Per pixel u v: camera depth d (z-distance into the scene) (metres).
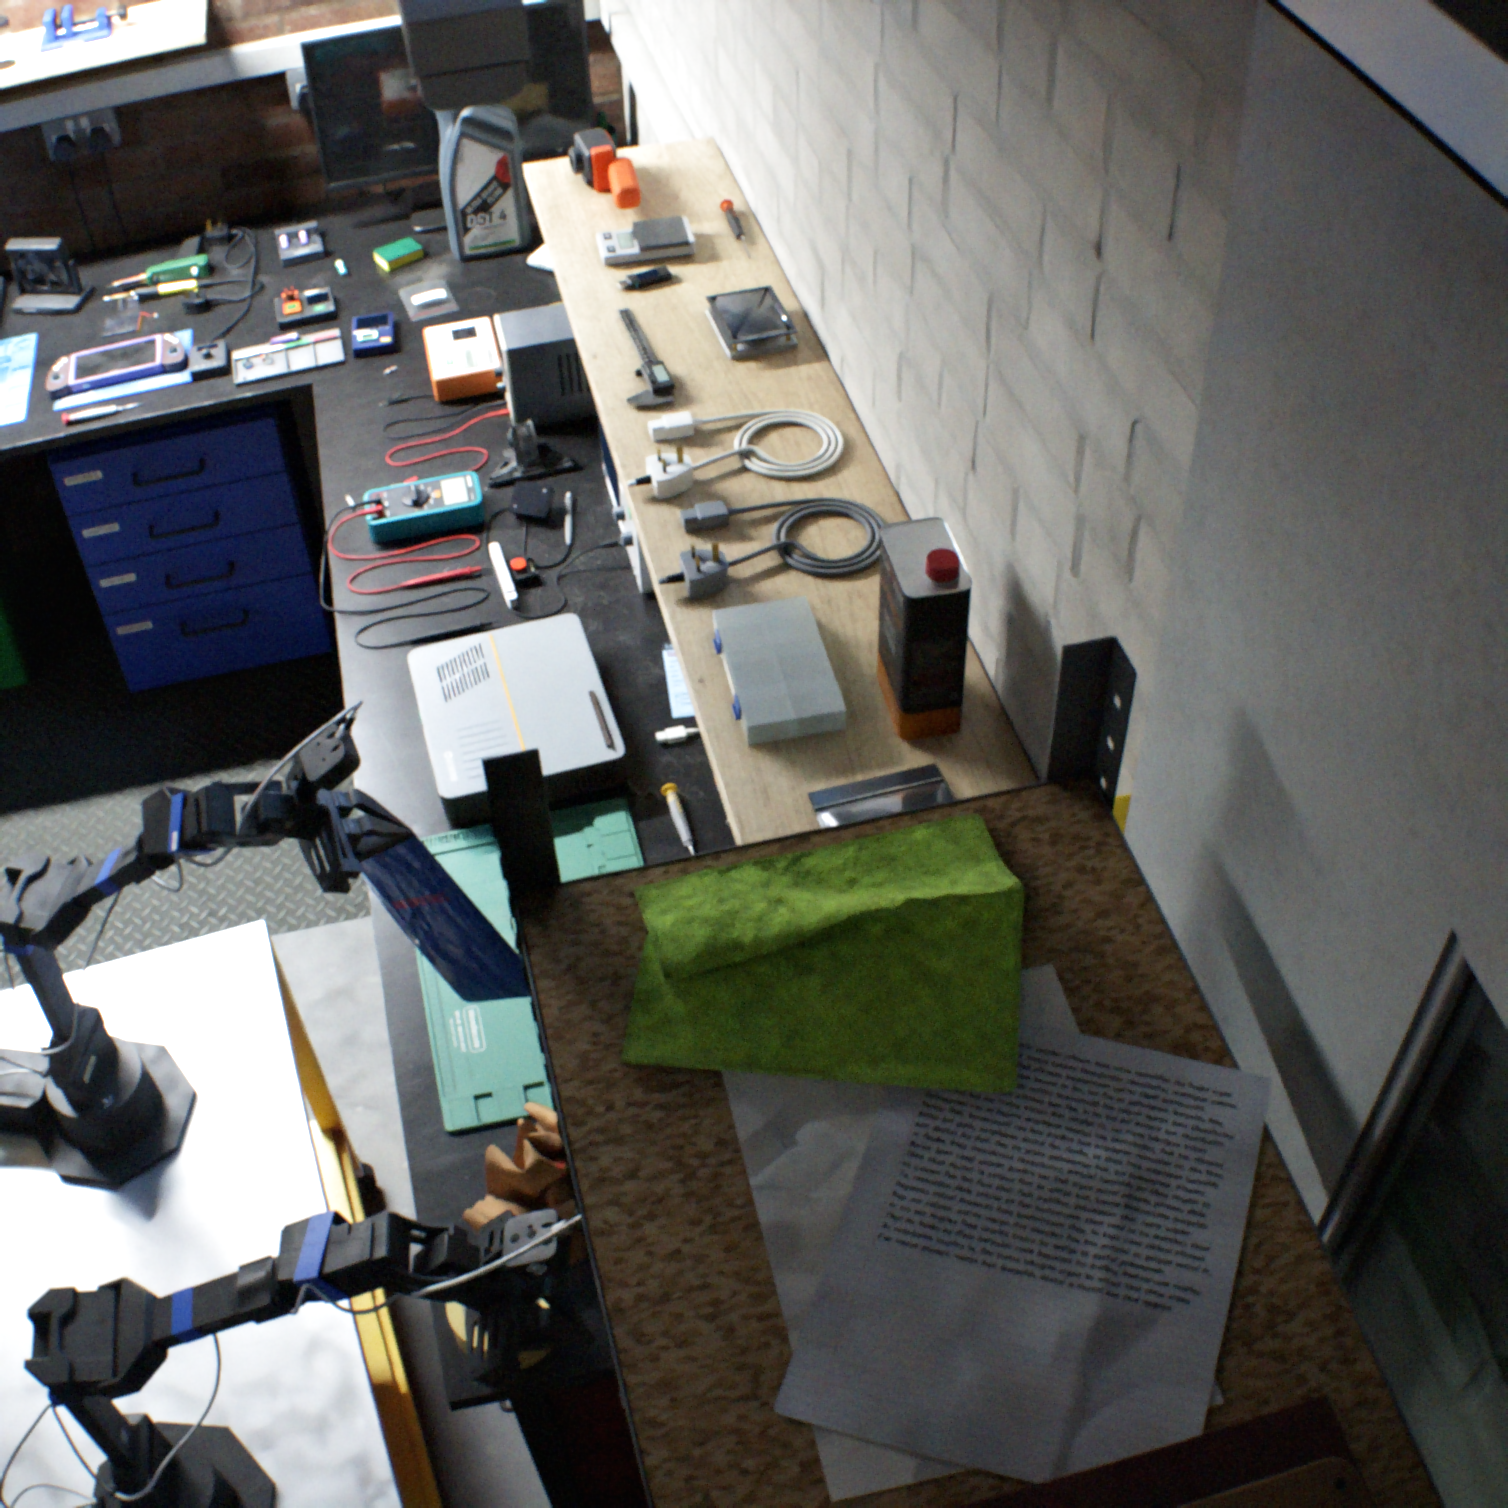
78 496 3.094
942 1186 0.958
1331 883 0.974
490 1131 1.973
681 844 2.260
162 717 3.502
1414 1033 0.913
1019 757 1.727
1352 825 0.935
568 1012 1.046
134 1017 2.163
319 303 3.146
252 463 3.151
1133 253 1.224
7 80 2.891
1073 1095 0.996
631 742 2.386
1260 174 0.876
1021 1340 0.893
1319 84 0.793
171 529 3.205
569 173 2.573
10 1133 2.034
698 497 2.017
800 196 2.182
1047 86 1.304
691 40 2.662
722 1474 0.847
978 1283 0.917
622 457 2.073
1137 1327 0.895
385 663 2.505
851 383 2.126
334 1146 2.560
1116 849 1.122
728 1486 0.843
